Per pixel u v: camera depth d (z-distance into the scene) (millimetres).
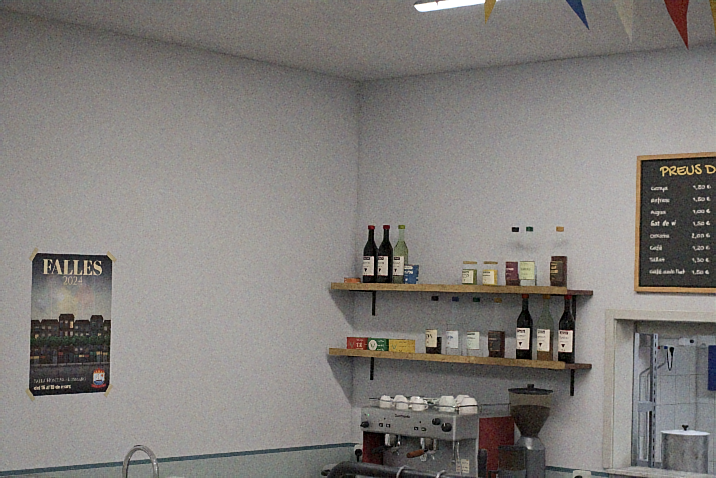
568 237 6598
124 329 6319
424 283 7149
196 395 6632
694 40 6107
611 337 6405
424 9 5472
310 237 7211
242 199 6861
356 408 7406
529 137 6771
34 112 5972
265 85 6982
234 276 6818
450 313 7030
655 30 5912
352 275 7445
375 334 7345
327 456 7292
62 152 6077
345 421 7396
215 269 6727
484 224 6920
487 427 6513
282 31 6170
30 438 5945
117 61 6301
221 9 5734
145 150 6416
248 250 6888
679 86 6257
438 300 6945
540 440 6388
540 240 6700
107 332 6247
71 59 6116
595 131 6530
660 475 6188
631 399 6500
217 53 6746
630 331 6498
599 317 6466
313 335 7222
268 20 5934
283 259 7066
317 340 7244
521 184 6788
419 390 7135
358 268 7446
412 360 7174
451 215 7057
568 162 6619
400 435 6617
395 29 6052
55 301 6043
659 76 6325
